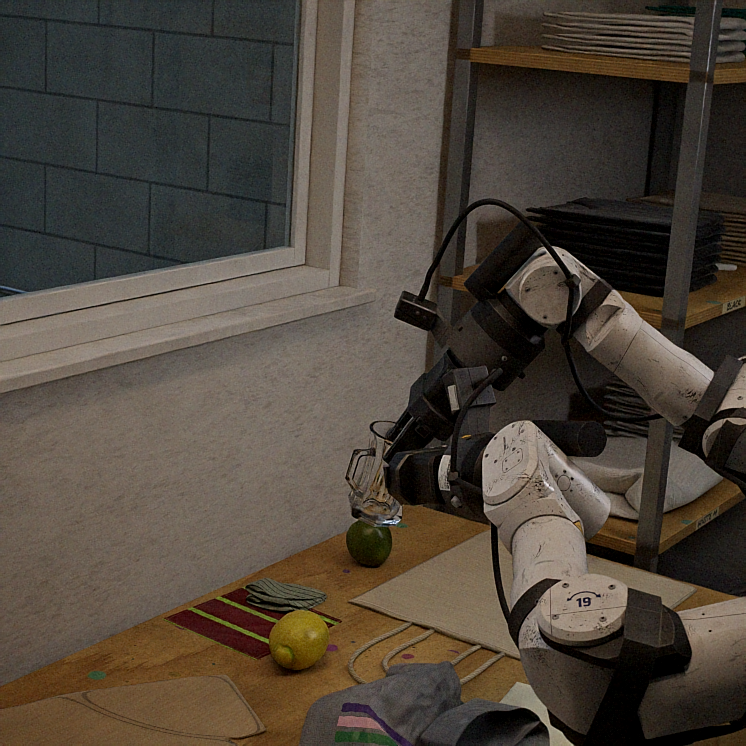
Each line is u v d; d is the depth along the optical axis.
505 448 1.423
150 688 1.936
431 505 2.714
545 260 1.610
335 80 2.366
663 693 1.155
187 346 2.094
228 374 2.217
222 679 1.969
